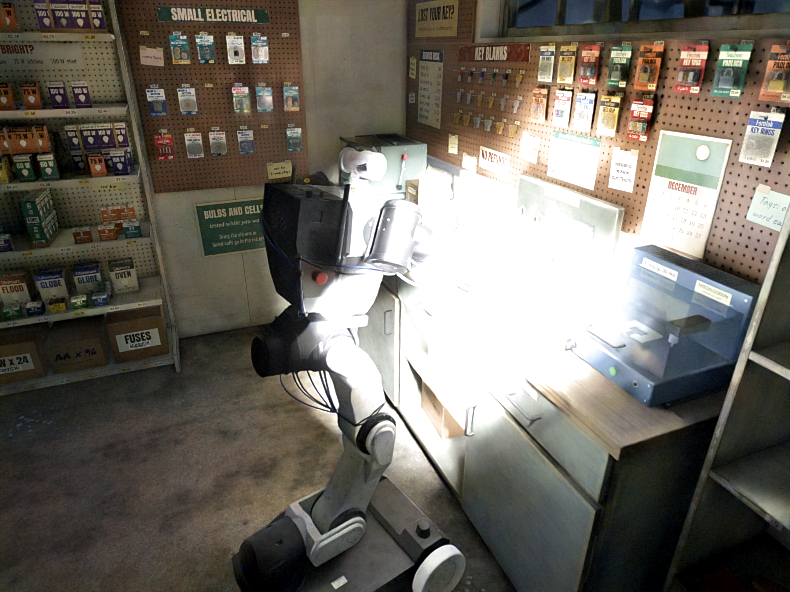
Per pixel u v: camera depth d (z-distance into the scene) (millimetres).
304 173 3256
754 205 1379
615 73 1699
